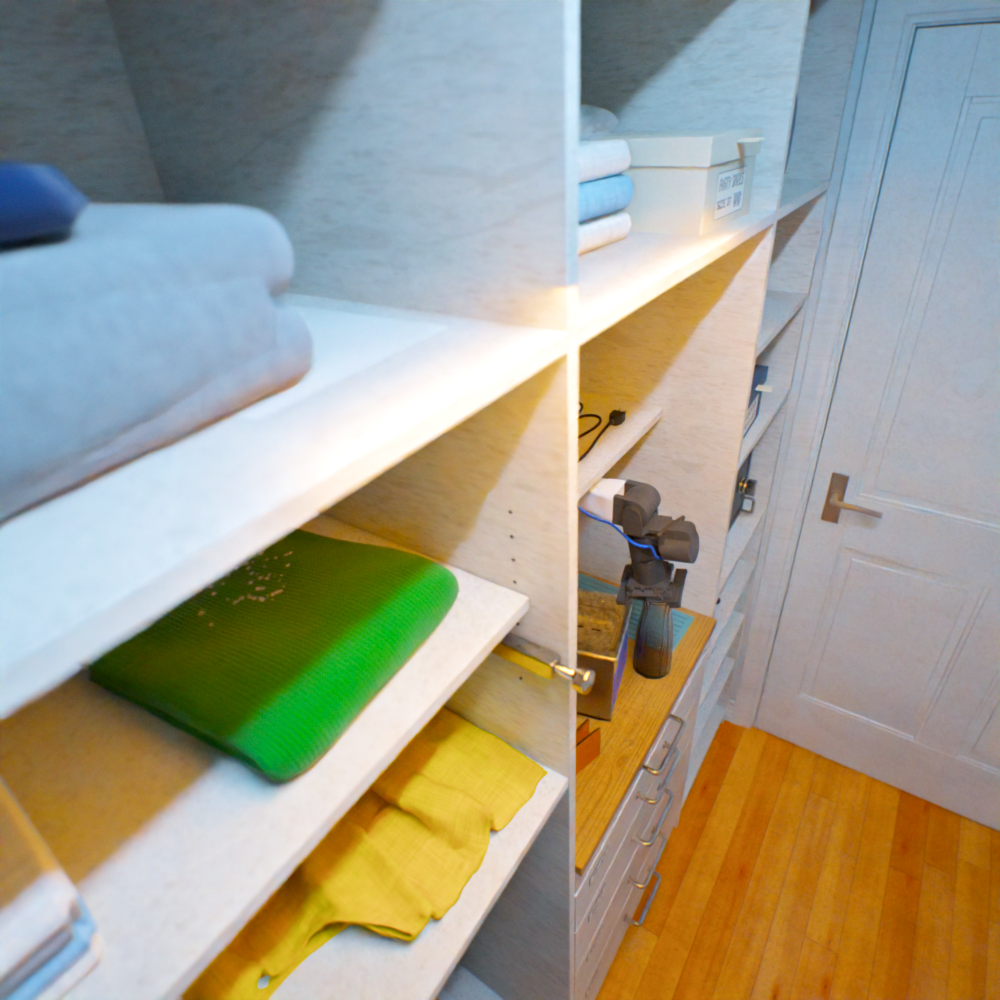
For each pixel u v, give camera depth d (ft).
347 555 2.297
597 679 3.780
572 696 2.476
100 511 1.018
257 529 0.985
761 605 6.274
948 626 5.347
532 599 2.290
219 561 0.940
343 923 2.237
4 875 1.223
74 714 1.929
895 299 4.438
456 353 1.574
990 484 4.653
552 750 2.705
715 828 6.240
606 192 2.431
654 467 4.380
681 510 4.421
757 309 3.487
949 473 4.780
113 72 2.160
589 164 2.307
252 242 1.215
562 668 2.314
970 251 4.075
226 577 2.327
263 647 1.891
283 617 2.025
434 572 2.171
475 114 1.524
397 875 2.281
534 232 1.587
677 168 2.645
